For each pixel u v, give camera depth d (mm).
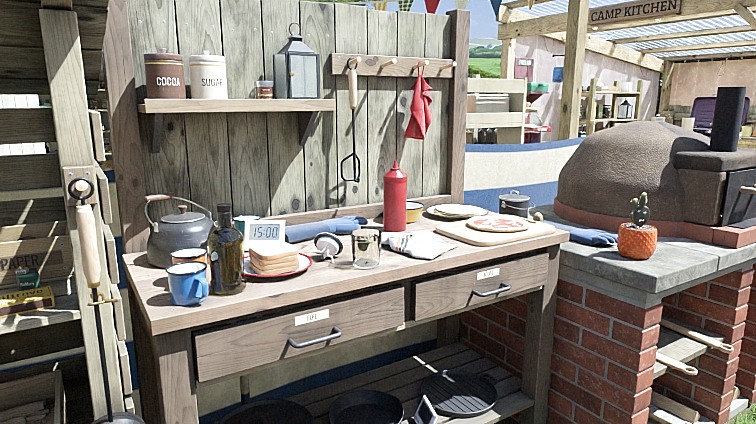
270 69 1599
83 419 1310
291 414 1519
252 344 1148
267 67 1592
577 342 1785
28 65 1221
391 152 1903
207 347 1092
